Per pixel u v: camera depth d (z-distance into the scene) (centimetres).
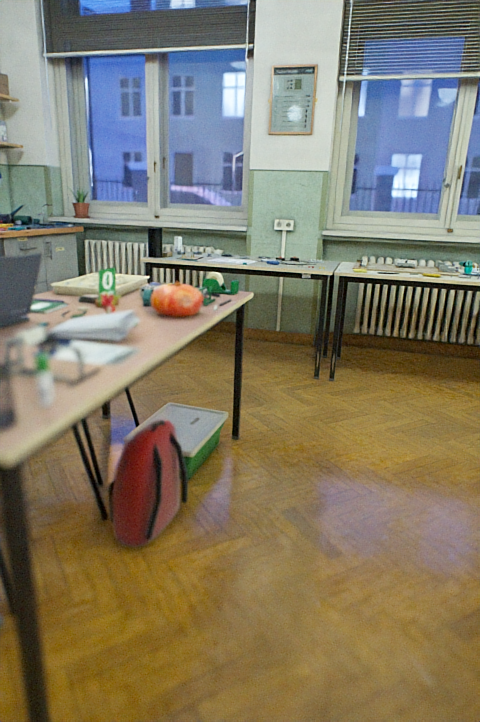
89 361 122.0
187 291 169.7
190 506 188.6
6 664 122.7
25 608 92.3
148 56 396.8
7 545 88.7
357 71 350.1
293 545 169.1
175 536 171.5
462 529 180.8
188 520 180.3
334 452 233.7
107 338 139.6
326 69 347.9
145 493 160.0
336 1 334.6
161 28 373.8
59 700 114.4
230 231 399.5
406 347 400.2
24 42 400.5
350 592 149.5
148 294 186.7
